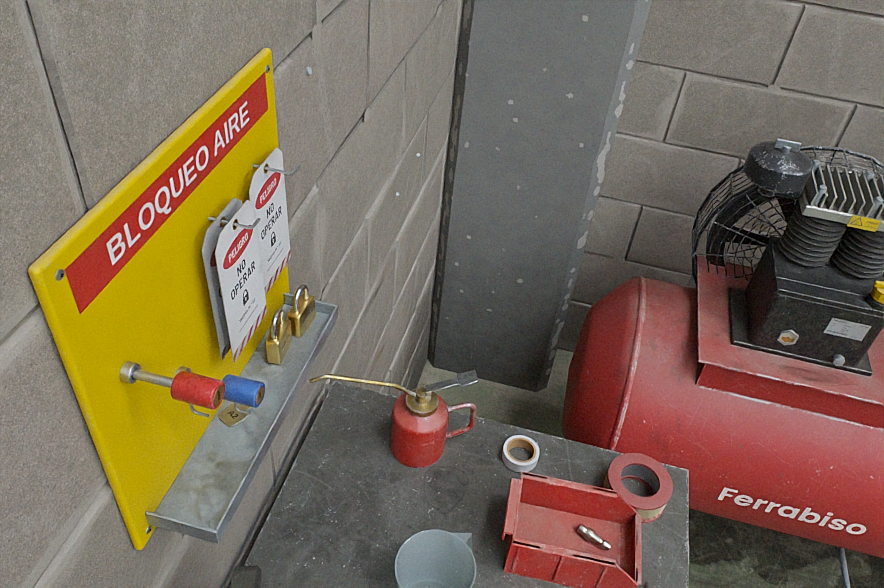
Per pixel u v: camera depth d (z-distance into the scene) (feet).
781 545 6.580
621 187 6.652
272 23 2.330
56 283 1.533
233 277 2.192
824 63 5.569
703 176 6.395
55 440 1.720
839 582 6.368
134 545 2.189
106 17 1.552
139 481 2.087
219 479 2.325
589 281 7.428
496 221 6.355
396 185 4.569
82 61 1.512
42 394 1.635
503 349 7.334
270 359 2.673
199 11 1.899
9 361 1.507
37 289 1.502
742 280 5.371
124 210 1.712
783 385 4.766
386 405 3.773
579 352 5.555
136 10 1.645
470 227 6.461
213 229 2.085
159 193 1.840
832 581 6.369
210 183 2.095
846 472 4.834
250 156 2.314
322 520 3.267
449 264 6.789
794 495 4.960
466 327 7.258
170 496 2.265
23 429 1.598
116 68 1.624
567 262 6.459
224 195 2.199
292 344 2.774
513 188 6.100
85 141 1.579
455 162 6.082
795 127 5.933
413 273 5.846
